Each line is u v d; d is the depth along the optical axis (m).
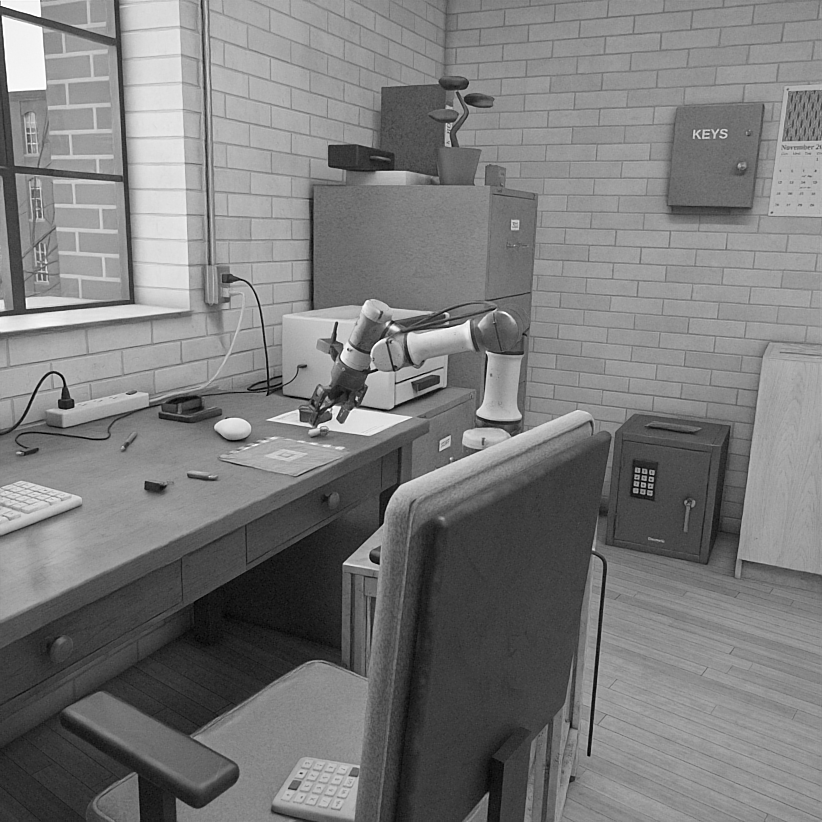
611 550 3.086
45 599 0.980
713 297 3.157
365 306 1.608
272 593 2.381
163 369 2.157
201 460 1.560
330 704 1.255
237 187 2.336
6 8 1.853
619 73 3.155
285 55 2.462
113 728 0.849
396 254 2.543
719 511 3.222
